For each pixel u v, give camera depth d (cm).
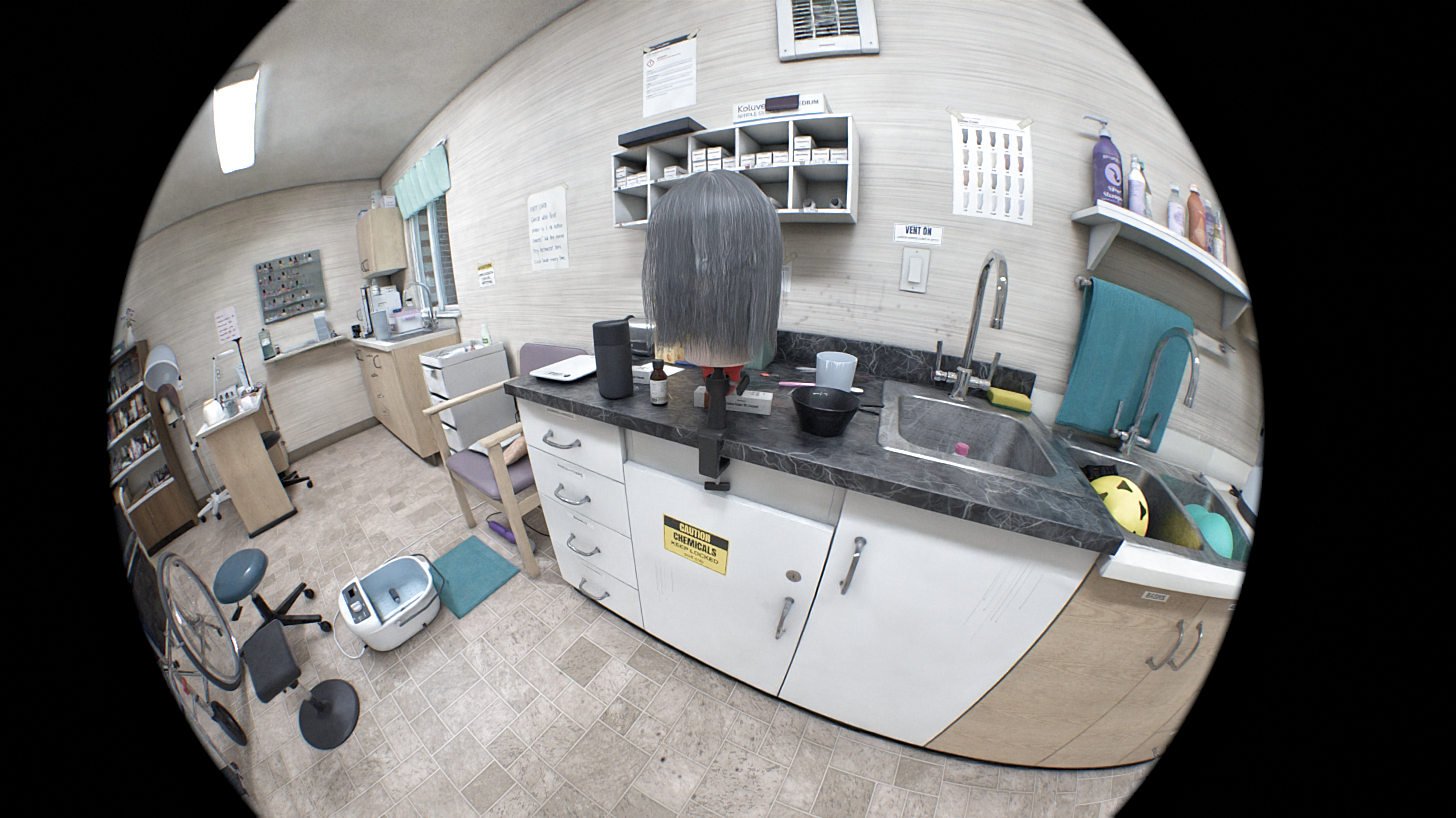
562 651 107.1
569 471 92.3
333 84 75.8
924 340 83.5
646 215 112.0
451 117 146.5
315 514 158.7
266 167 105.7
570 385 85.4
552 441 91.6
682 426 62.6
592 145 111.8
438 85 120.0
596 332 69.4
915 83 57.0
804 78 70.3
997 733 49.0
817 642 68.0
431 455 216.0
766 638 76.2
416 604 101.7
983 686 48.7
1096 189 39.4
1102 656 31.9
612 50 90.7
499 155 137.8
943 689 54.2
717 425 58.1
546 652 106.1
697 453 68.6
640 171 97.9
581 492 93.1
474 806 55.6
